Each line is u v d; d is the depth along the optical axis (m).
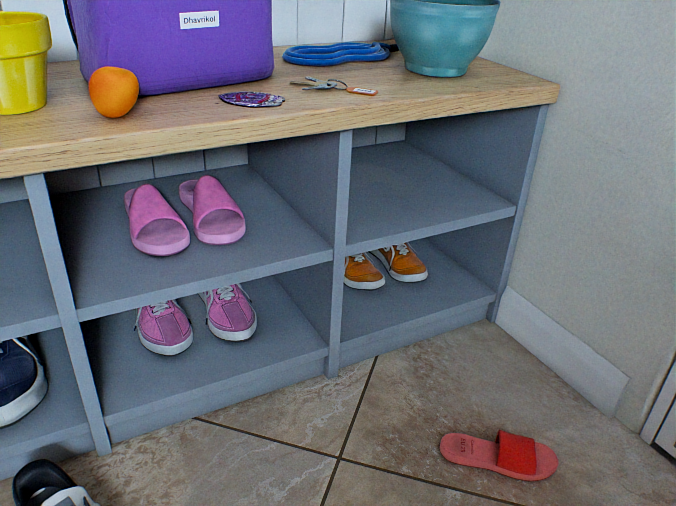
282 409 0.877
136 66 0.656
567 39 0.823
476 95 0.777
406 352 1.006
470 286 1.071
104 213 0.867
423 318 0.986
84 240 0.796
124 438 0.807
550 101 0.853
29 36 0.574
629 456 0.827
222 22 0.690
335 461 0.798
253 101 0.675
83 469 0.763
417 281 1.049
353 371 0.958
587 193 0.853
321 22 0.997
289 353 0.886
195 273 0.739
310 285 0.915
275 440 0.825
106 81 0.581
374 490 0.761
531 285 1.001
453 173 1.068
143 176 0.977
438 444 0.833
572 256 0.905
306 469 0.784
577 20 0.800
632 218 0.793
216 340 0.903
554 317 0.968
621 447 0.841
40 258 0.751
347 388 0.923
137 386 0.808
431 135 1.127
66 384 0.803
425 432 0.851
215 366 0.852
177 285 0.714
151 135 0.588
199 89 0.723
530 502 0.754
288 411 0.874
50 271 0.620
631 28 0.731
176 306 0.906
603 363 0.886
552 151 0.895
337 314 0.874
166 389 0.806
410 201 0.955
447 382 0.946
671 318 0.771
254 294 1.015
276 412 0.871
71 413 0.758
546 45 0.859
